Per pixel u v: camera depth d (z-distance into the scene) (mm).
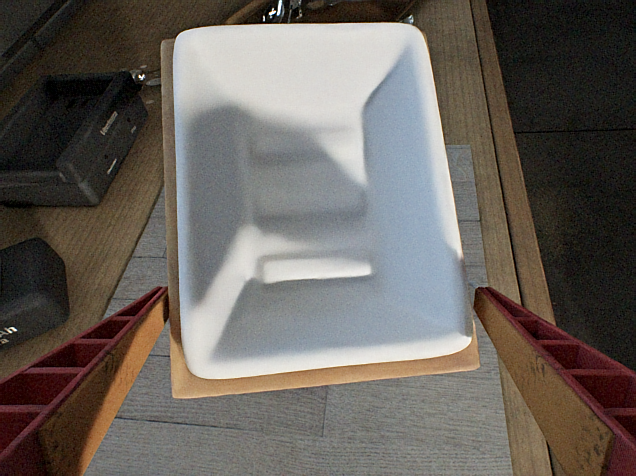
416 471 270
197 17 695
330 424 293
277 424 297
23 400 102
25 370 102
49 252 379
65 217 452
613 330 1213
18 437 80
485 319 141
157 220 429
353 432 288
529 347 112
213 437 297
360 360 133
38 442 83
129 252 411
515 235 368
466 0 618
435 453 274
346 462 277
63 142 468
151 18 713
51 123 493
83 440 97
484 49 540
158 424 307
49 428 85
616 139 1647
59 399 90
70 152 417
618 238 1388
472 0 616
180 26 683
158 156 494
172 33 672
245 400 310
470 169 418
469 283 344
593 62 1945
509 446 273
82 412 96
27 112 483
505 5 2338
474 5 607
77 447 94
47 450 84
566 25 2149
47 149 464
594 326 1227
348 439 286
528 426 279
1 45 634
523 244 362
